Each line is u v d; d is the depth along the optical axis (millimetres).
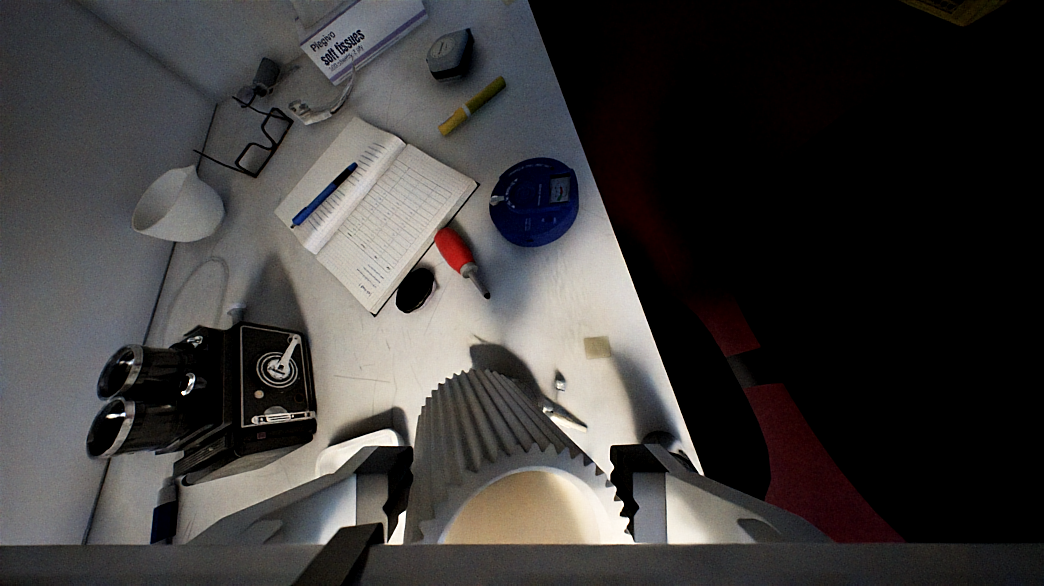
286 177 498
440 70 417
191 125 625
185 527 333
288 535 58
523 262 305
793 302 320
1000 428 191
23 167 407
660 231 1172
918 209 200
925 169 193
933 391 219
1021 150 156
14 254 382
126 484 384
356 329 346
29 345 374
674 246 1136
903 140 200
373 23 493
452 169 365
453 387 139
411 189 376
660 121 1329
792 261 307
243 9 554
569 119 346
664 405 227
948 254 191
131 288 474
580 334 264
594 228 292
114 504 380
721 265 1063
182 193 445
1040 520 188
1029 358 171
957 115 175
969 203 178
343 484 67
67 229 429
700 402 495
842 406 301
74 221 437
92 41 510
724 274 1051
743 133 1192
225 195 544
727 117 1235
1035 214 156
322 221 397
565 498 91
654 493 70
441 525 59
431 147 406
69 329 407
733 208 1113
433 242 349
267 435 271
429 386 294
